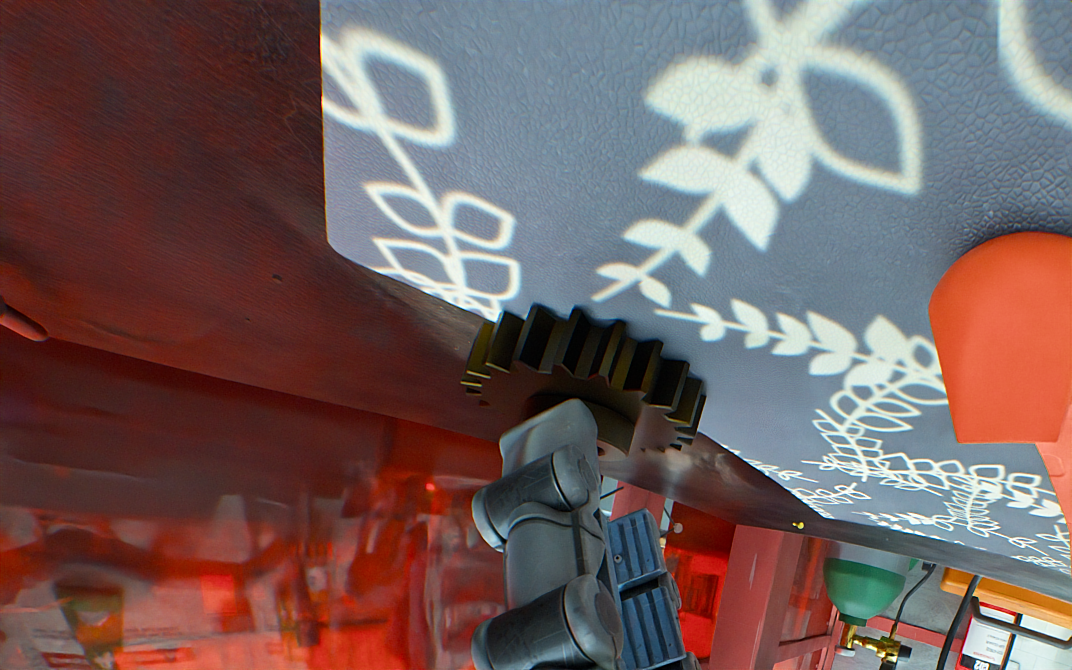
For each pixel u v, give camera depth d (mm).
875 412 104
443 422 152
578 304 61
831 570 779
